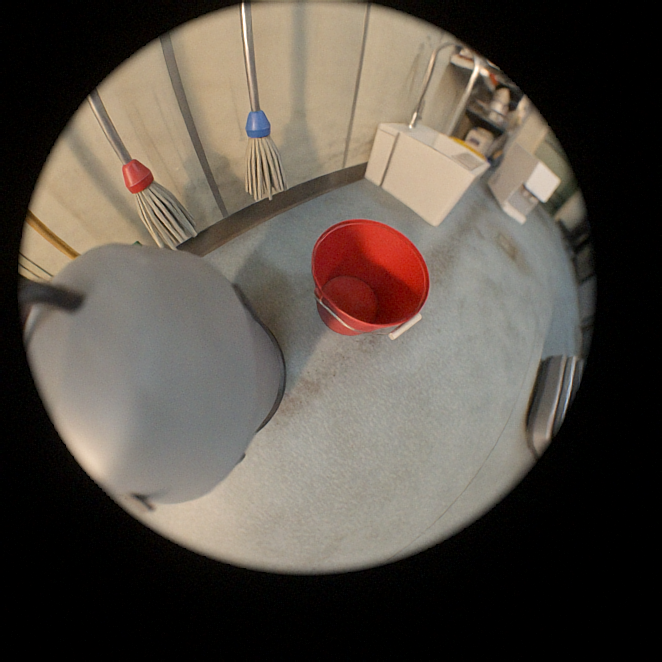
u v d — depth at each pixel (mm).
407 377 454
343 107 485
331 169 724
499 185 946
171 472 72
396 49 317
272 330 515
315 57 290
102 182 237
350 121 552
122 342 77
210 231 586
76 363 54
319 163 657
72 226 229
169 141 292
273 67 276
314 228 702
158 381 84
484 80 383
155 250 153
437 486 282
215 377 122
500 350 472
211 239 615
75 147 137
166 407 82
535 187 616
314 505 285
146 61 118
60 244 179
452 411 394
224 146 395
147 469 59
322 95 411
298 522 256
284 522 254
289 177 629
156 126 244
